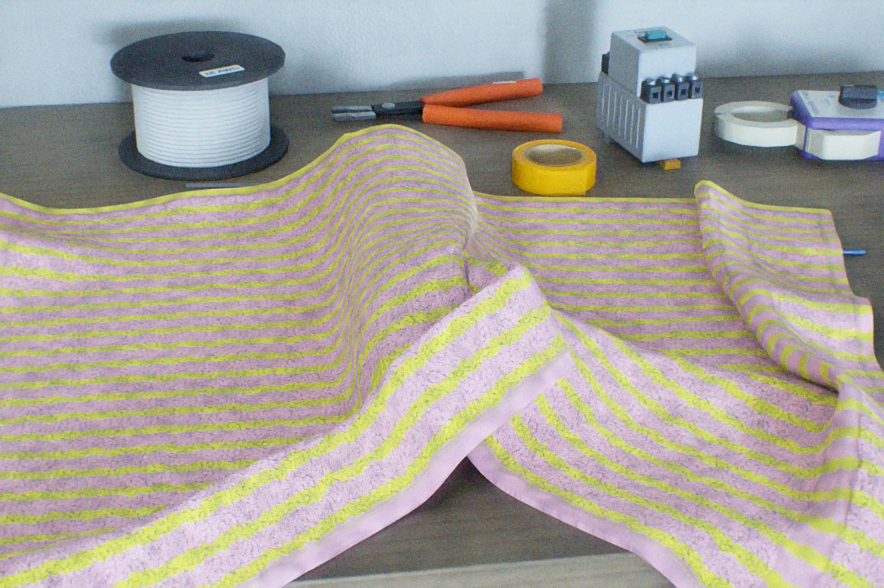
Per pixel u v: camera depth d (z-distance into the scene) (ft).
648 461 2.337
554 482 2.283
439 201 2.786
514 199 3.238
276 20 3.775
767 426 2.415
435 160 3.029
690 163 3.466
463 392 2.210
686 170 3.428
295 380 2.548
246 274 2.905
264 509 2.132
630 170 3.424
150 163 3.404
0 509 2.202
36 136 3.586
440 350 2.226
